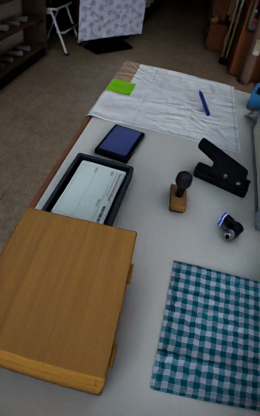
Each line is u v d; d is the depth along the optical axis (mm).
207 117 678
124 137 564
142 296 365
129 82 759
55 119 1967
